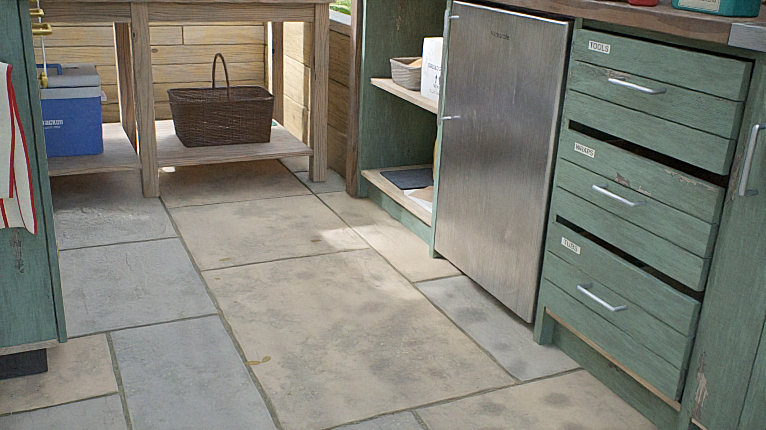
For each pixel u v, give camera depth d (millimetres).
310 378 1838
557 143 1884
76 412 1669
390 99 2996
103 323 2039
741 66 1341
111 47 3918
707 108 1419
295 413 1703
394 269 2468
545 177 1914
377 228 2792
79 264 2376
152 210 2852
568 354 1987
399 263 2502
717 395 1471
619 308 1669
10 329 1705
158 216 2797
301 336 2023
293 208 2945
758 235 1347
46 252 1681
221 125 3152
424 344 2017
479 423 1703
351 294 2273
